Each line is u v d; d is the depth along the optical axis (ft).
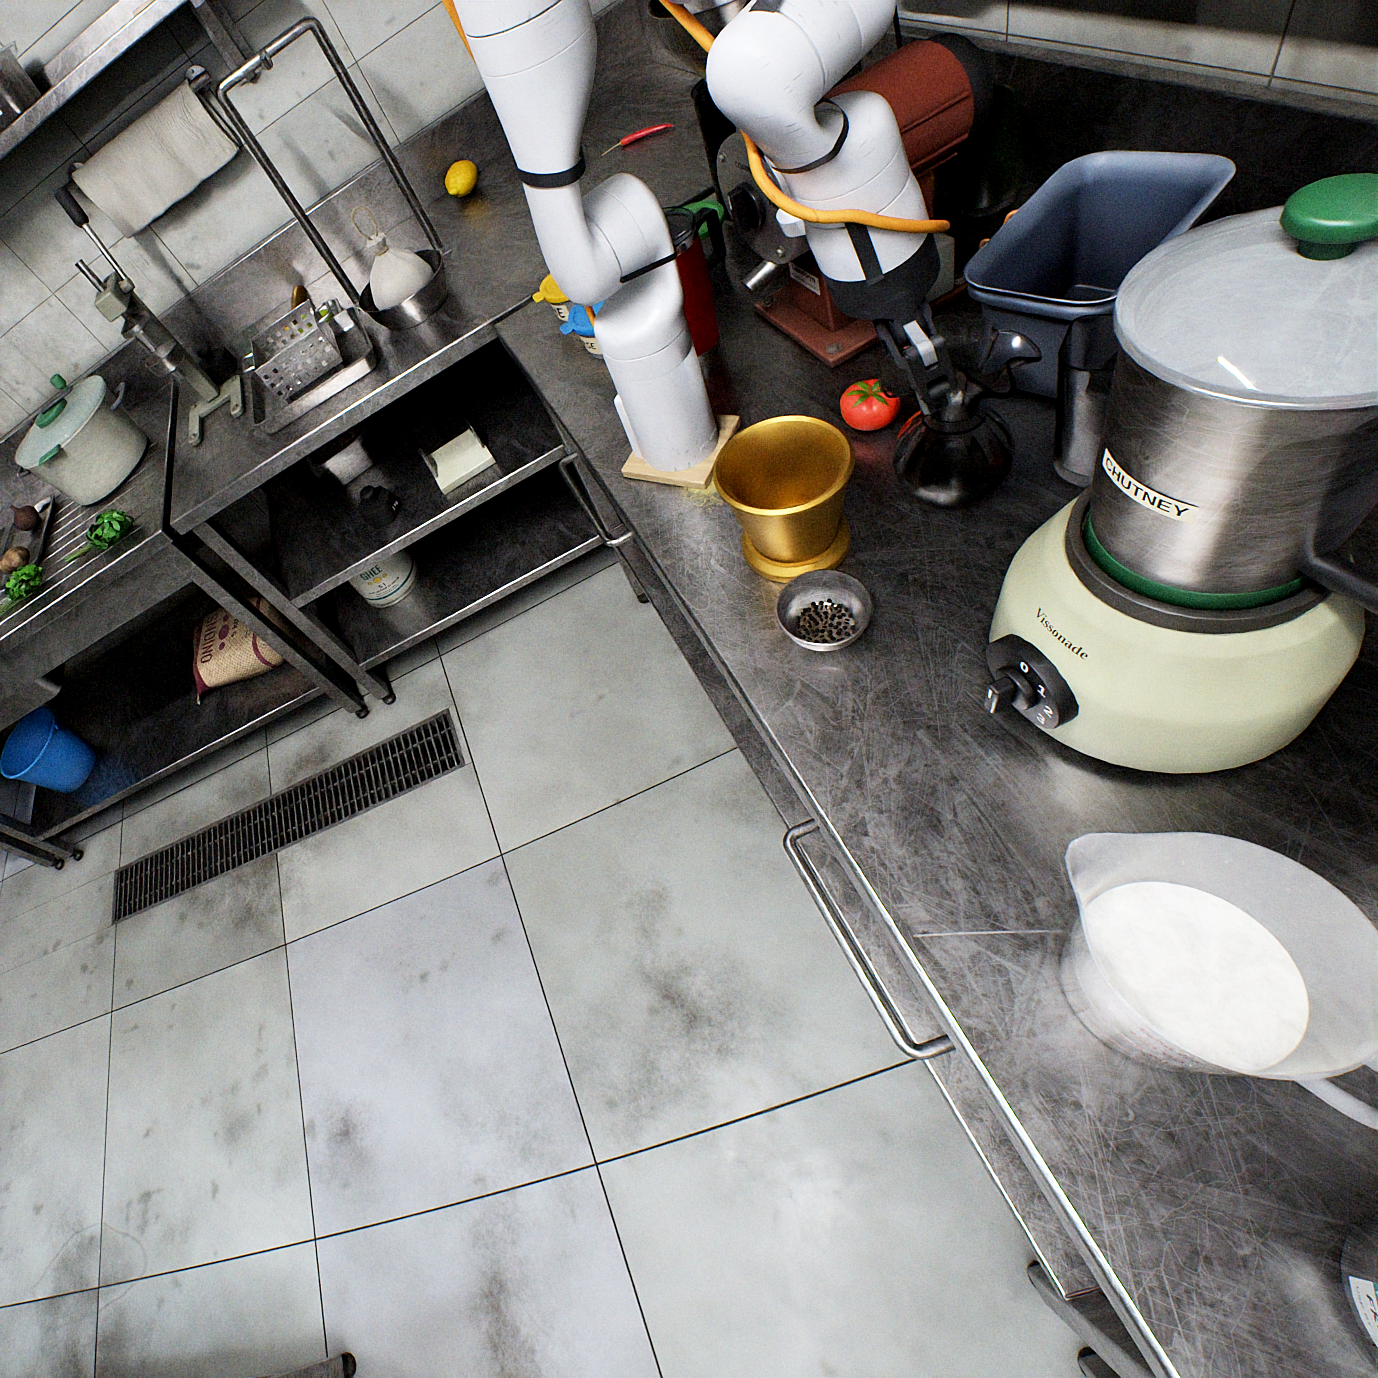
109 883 7.099
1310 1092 1.140
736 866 4.336
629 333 2.294
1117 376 1.110
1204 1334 1.056
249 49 4.703
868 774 1.845
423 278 4.369
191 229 5.479
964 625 1.918
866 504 2.281
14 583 5.115
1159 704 1.336
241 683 6.772
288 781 6.662
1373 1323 0.921
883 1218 3.091
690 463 2.678
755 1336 3.075
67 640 5.325
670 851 4.598
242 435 4.886
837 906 3.146
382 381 4.330
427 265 4.425
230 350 5.927
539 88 1.670
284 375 4.496
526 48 1.594
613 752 5.203
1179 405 0.987
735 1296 3.193
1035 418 2.128
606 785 5.088
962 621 1.926
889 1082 3.366
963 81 2.076
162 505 4.920
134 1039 5.865
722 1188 3.464
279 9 4.584
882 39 2.964
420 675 6.578
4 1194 5.602
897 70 2.132
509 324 3.984
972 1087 2.556
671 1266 3.381
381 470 5.828
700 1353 3.134
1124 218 2.043
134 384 6.180
